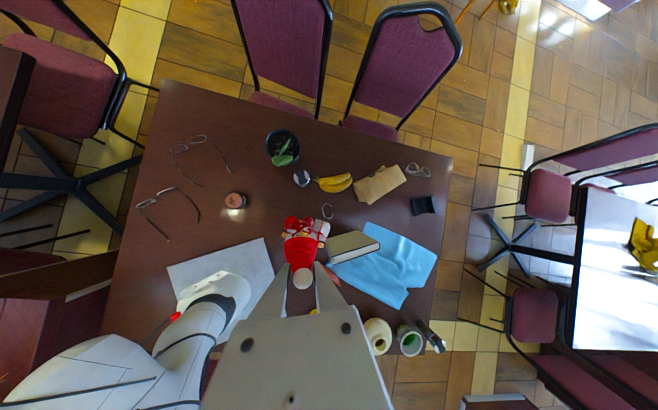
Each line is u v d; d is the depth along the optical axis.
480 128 1.721
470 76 1.710
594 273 0.927
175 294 0.538
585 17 2.061
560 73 1.960
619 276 0.966
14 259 0.683
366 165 0.682
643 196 2.210
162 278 0.540
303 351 0.082
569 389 0.956
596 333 0.920
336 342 0.087
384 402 0.066
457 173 1.655
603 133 2.083
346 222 0.661
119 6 1.153
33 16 0.643
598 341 0.922
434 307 1.575
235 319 0.570
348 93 1.455
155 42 1.187
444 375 1.581
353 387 0.070
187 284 0.545
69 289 0.488
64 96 0.715
